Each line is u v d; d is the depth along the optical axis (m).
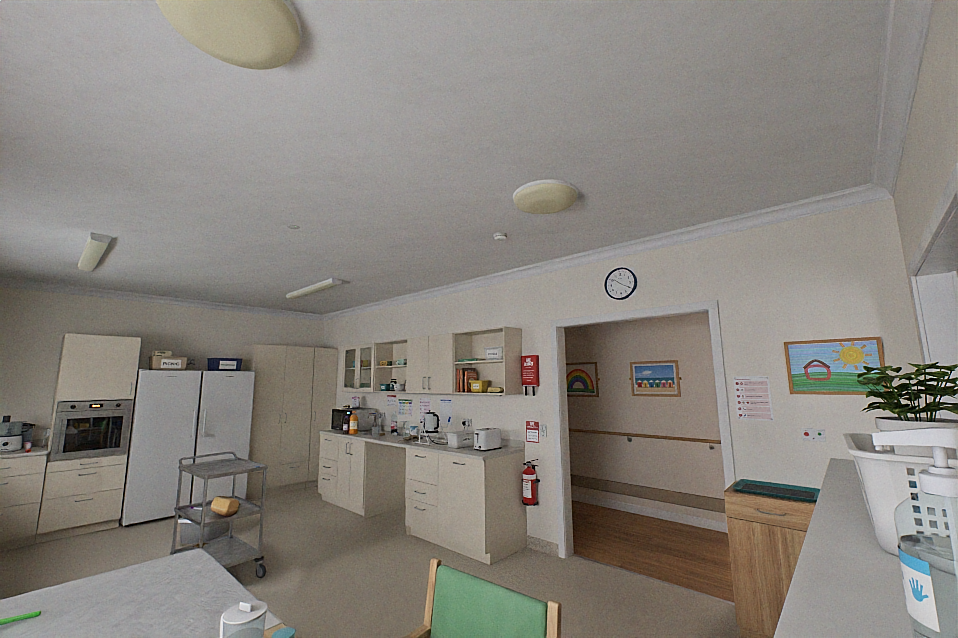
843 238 2.564
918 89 1.480
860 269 2.495
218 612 1.432
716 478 4.282
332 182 2.360
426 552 3.750
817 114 1.794
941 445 0.357
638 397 4.915
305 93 1.631
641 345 4.957
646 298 3.359
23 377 4.459
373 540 4.046
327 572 3.375
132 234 3.147
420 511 4.048
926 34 1.272
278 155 2.074
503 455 3.760
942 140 1.280
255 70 1.509
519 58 1.465
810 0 1.251
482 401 4.447
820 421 2.546
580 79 1.571
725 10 1.282
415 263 3.997
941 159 1.322
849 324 2.502
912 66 1.437
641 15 1.297
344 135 1.912
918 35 1.304
